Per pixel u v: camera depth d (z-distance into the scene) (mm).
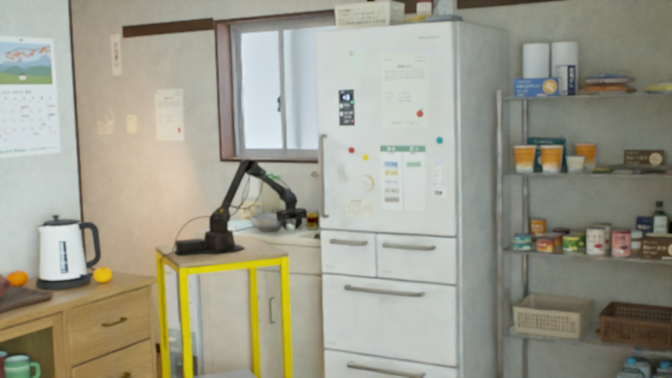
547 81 3314
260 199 4513
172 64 4724
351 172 3399
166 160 4824
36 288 2766
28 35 2913
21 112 2894
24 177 2918
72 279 2764
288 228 4085
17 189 2893
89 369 2668
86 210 5204
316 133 4425
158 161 4856
